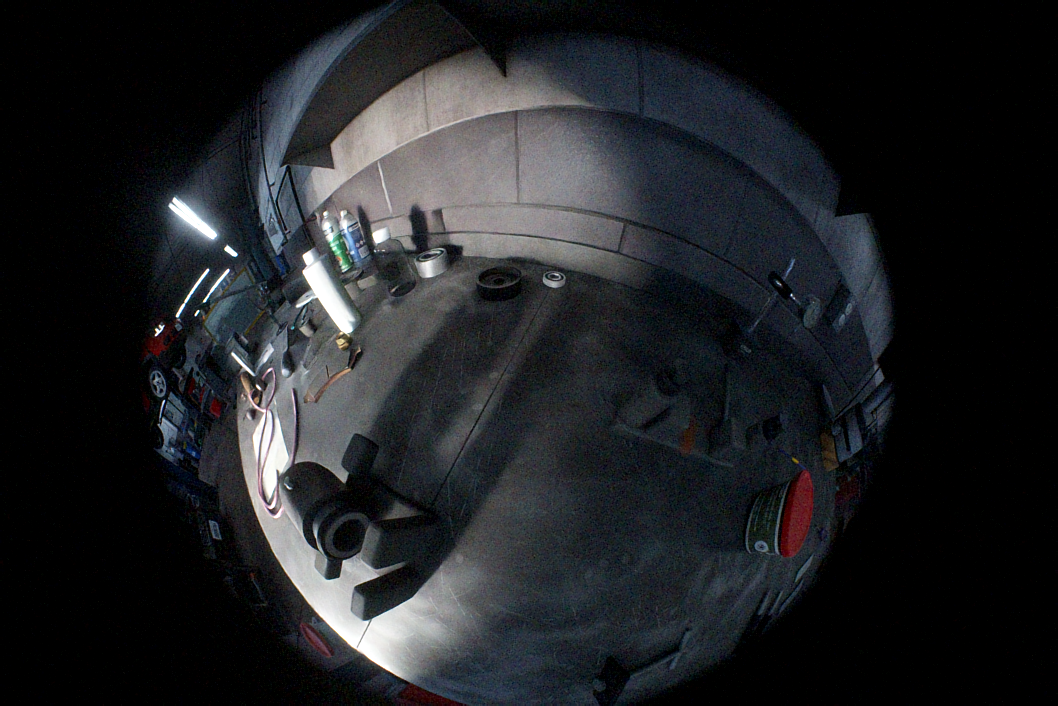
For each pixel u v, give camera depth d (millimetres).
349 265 494
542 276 348
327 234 367
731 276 210
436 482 144
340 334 247
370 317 298
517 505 133
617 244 296
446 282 349
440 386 209
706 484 115
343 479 130
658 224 232
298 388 198
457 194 321
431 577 81
